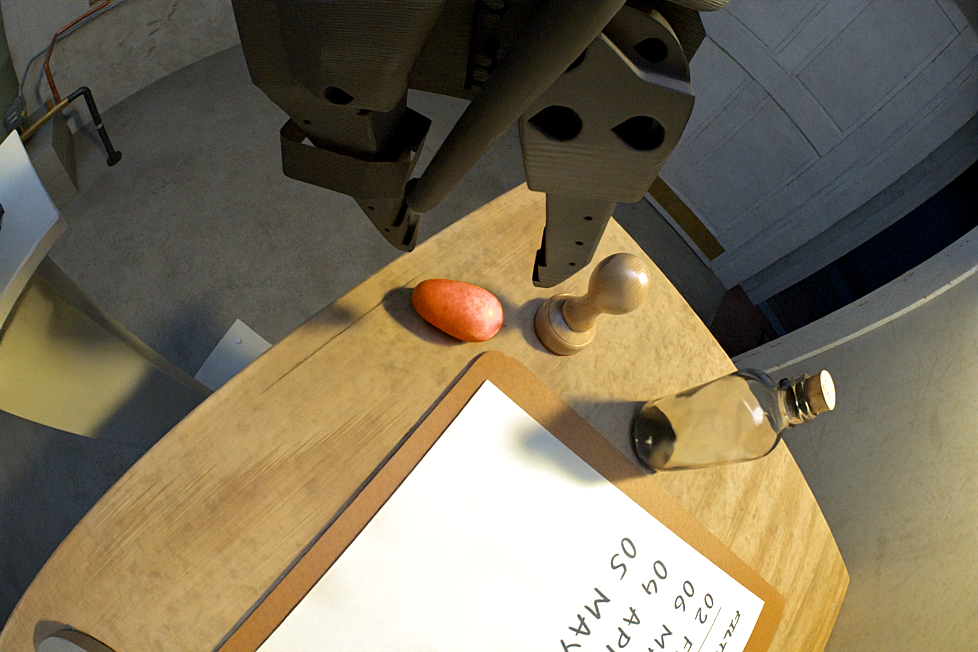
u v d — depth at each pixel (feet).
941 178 2.072
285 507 0.380
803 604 0.587
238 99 3.859
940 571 0.317
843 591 0.670
